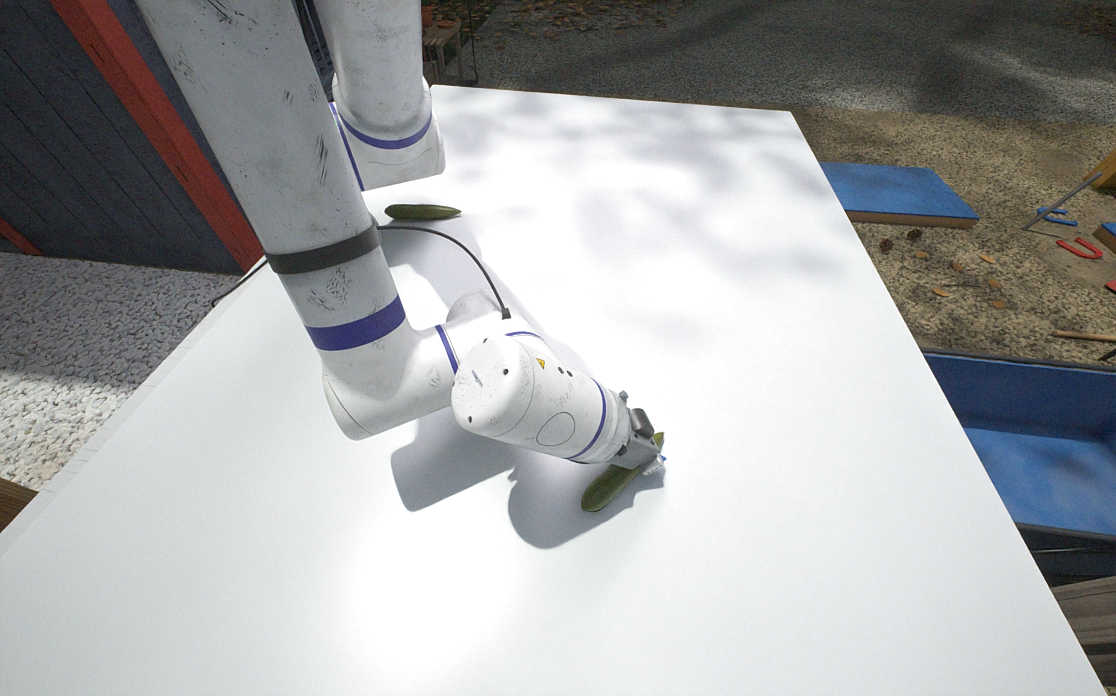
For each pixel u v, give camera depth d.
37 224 2.063
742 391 0.685
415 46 0.564
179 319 1.967
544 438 0.404
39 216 2.018
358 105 0.638
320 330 0.396
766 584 0.505
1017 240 2.463
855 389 0.691
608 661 0.455
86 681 0.438
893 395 0.685
